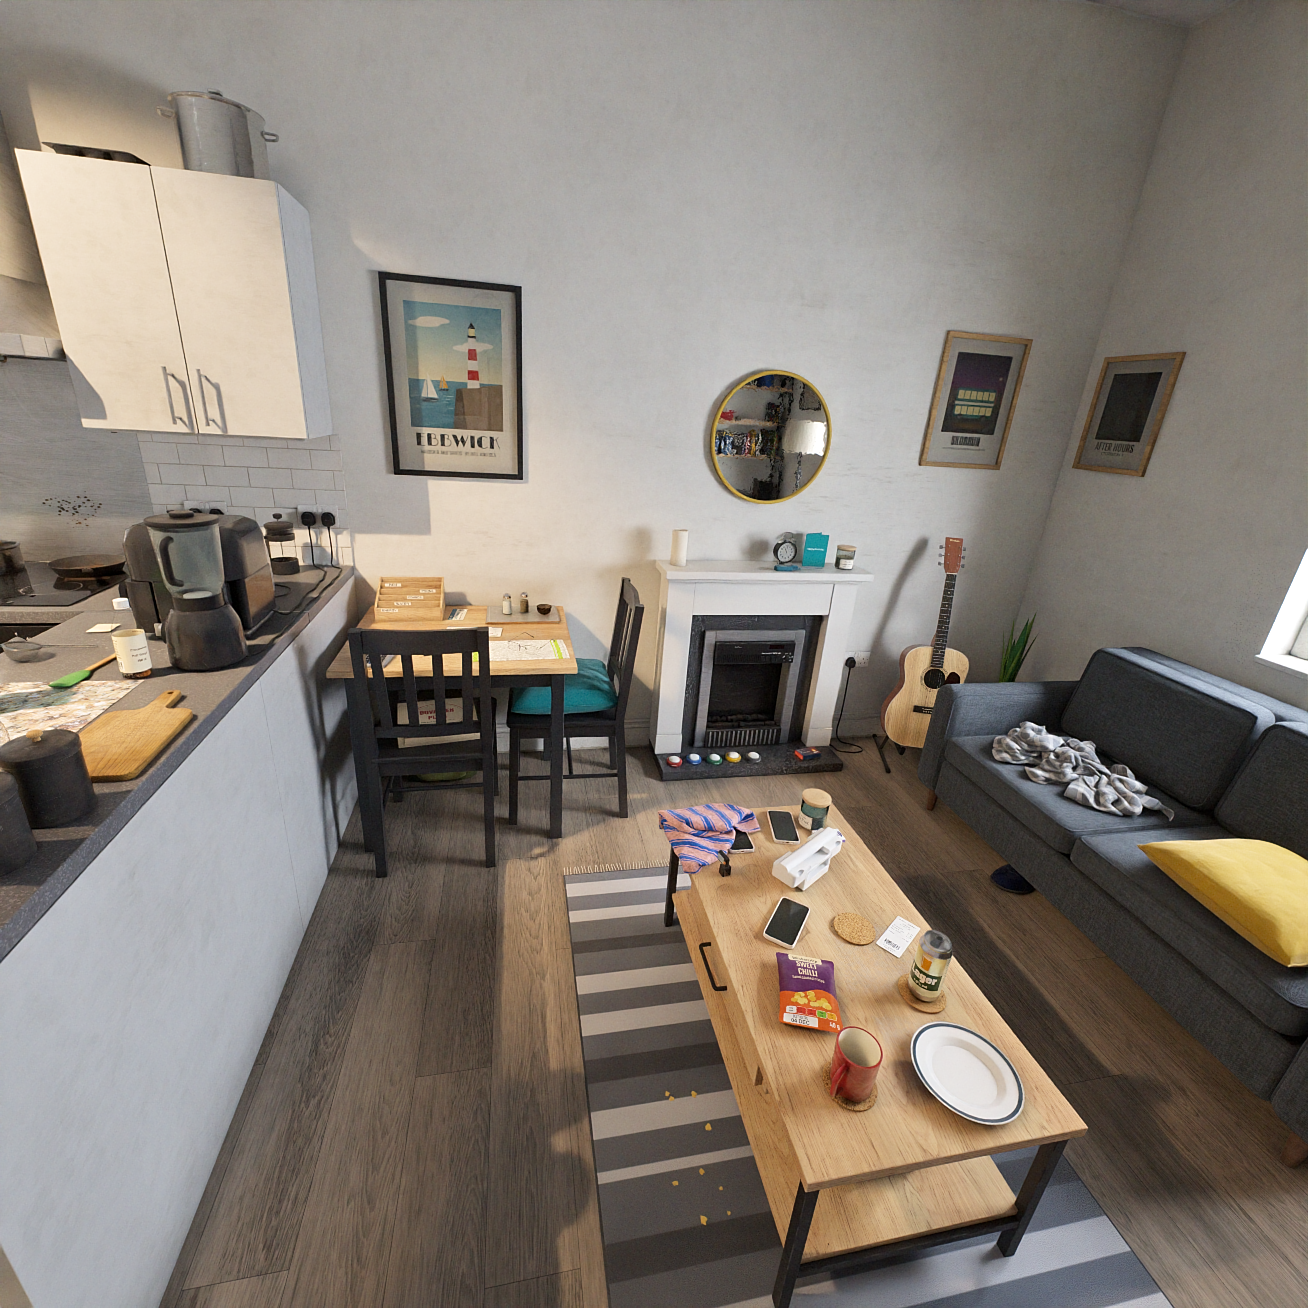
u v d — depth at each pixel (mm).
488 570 2694
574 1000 1784
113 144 1976
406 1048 1623
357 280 2229
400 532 2568
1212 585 2394
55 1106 896
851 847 1833
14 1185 822
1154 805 2063
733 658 2906
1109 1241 1324
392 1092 1519
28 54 1869
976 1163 1323
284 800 1787
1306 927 1472
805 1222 1085
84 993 958
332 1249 1236
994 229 2585
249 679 1563
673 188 2313
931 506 2991
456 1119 1472
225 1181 1329
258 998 1594
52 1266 886
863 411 2758
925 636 3258
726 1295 1204
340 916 2014
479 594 2725
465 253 2262
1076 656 2980
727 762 2958
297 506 2442
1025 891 2310
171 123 1985
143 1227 1100
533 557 2711
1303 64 2101
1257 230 2236
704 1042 1684
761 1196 1360
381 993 1766
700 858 1718
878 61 2292
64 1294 909
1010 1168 1443
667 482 2705
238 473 2368
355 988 1776
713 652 2900
